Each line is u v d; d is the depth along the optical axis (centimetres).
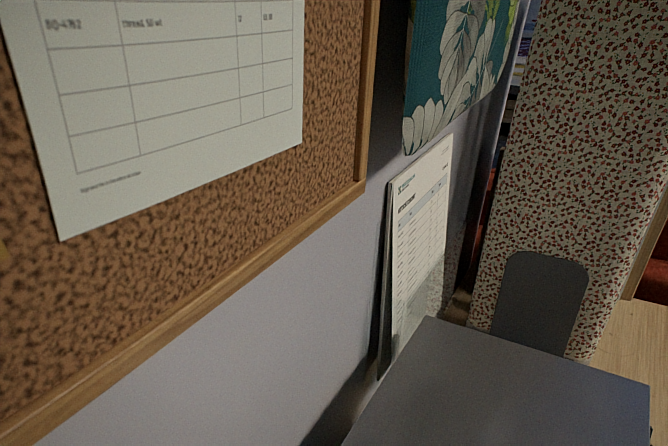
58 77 20.1
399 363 58.9
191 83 25.9
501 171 83.7
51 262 21.9
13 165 19.7
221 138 28.8
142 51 23.0
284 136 34.3
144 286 26.8
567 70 73.6
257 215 34.2
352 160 45.2
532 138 78.9
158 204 26.2
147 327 27.6
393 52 49.7
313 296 48.4
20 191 20.1
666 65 69.1
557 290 86.9
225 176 30.2
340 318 56.4
